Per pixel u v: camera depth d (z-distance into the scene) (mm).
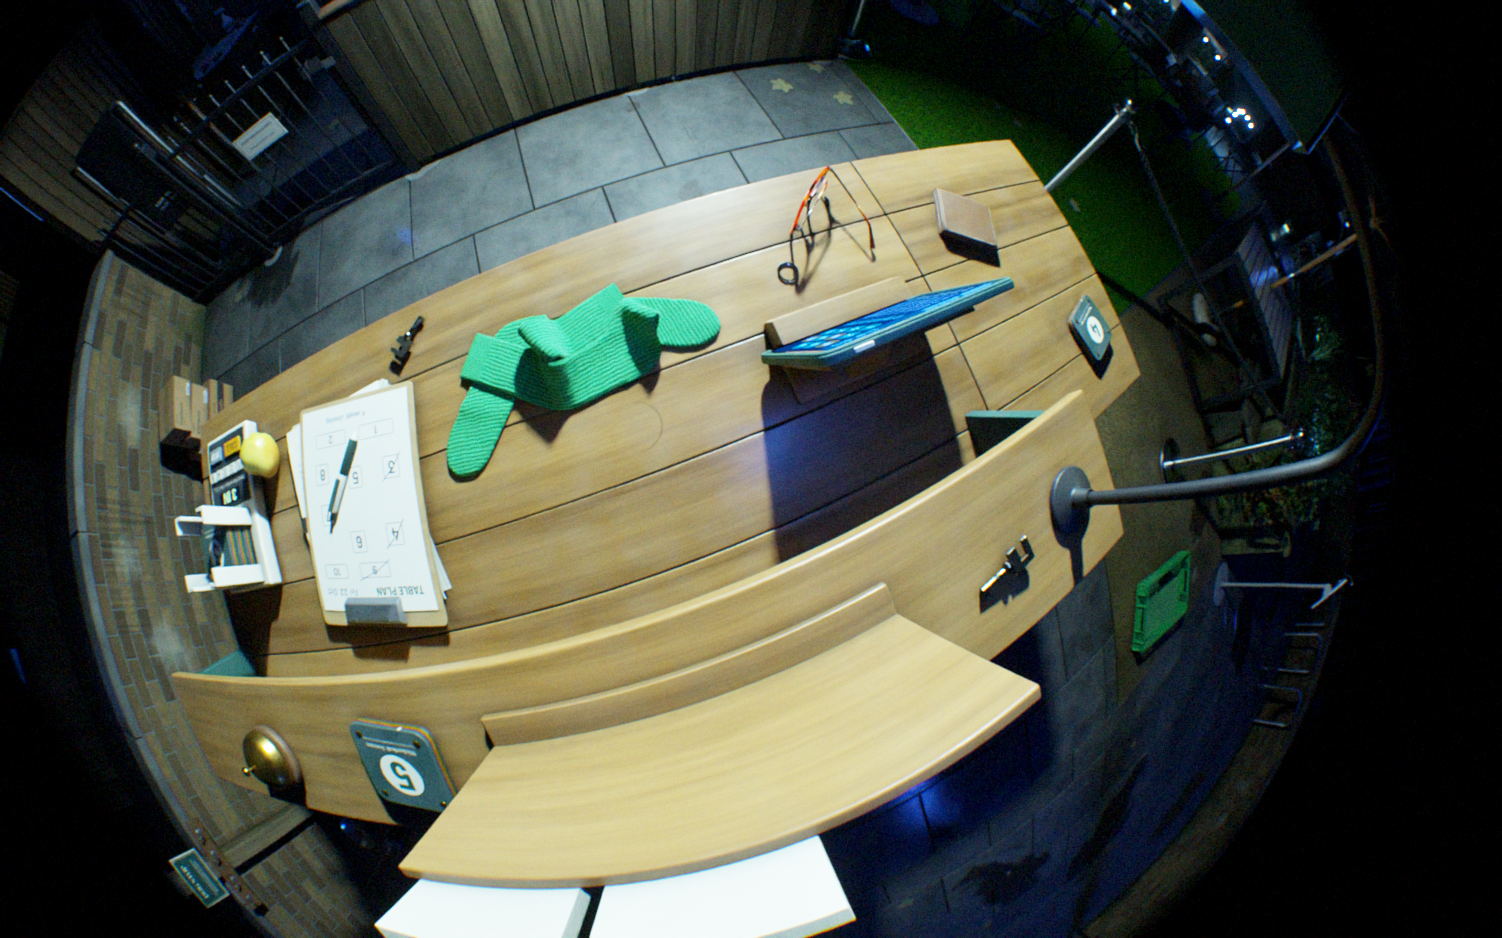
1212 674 893
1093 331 523
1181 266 1764
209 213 1136
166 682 527
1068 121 2060
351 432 469
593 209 1674
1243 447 841
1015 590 280
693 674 261
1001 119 1973
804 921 55
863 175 600
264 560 397
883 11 2261
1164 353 1560
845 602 280
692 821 127
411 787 210
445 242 1637
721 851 103
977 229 561
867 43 2089
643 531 463
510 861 103
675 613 284
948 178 609
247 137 1013
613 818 139
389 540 434
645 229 564
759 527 465
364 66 1102
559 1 1249
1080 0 3393
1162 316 1629
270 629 391
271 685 233
